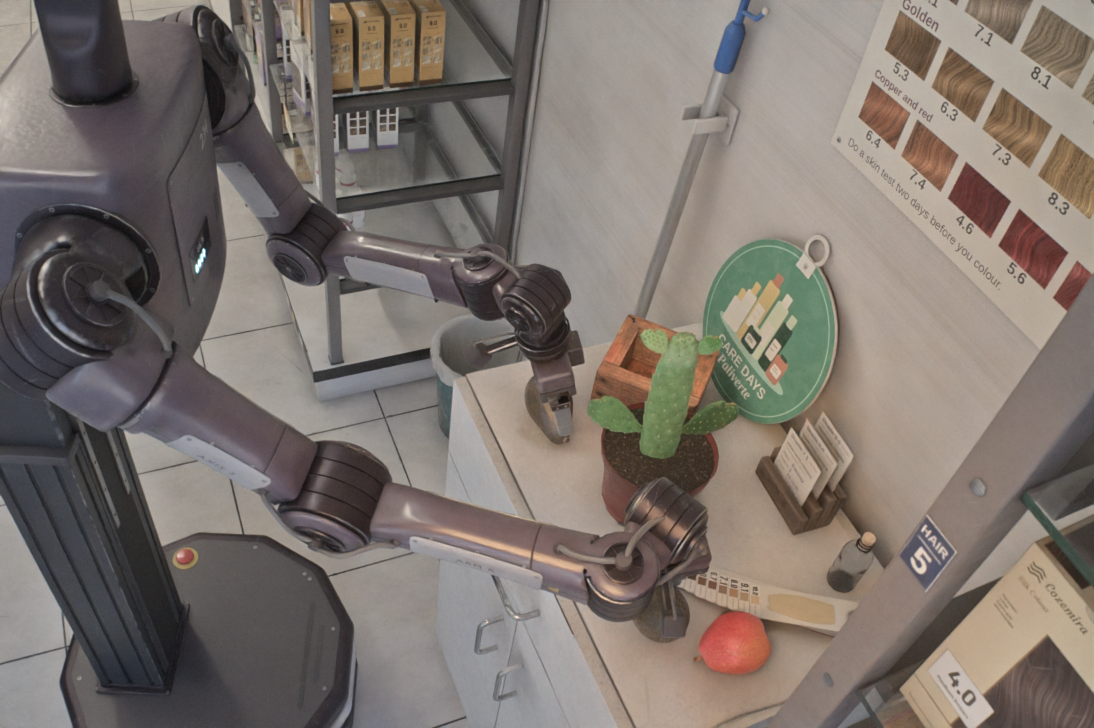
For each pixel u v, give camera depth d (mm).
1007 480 402
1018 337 935
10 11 3611
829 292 1184
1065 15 798
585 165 1808
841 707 569
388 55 1811
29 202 734
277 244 1198
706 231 1455
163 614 1523
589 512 1190
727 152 1356
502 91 1918
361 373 2361
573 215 1910
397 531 857
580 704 1097
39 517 1164
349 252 1179
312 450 858
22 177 721
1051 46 819
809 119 1171
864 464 1211
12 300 679
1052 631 430
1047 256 875
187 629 1630
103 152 747
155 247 815
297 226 1201
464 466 1371
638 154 1605
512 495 1197
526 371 1351
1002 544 1010
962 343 1010
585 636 1069
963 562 444
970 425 1022
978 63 902
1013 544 994
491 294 1097
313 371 2273
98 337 695
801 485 1189
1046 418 375
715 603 1118
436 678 1897
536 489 1205
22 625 1849
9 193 726
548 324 1067
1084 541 434
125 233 763
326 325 2387
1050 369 369
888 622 499
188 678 1567
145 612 1419
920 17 958
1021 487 398
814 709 585
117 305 720
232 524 2090
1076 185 828
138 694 1532
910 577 475
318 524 838
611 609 845
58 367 693
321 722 1551
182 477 2160
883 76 1028
